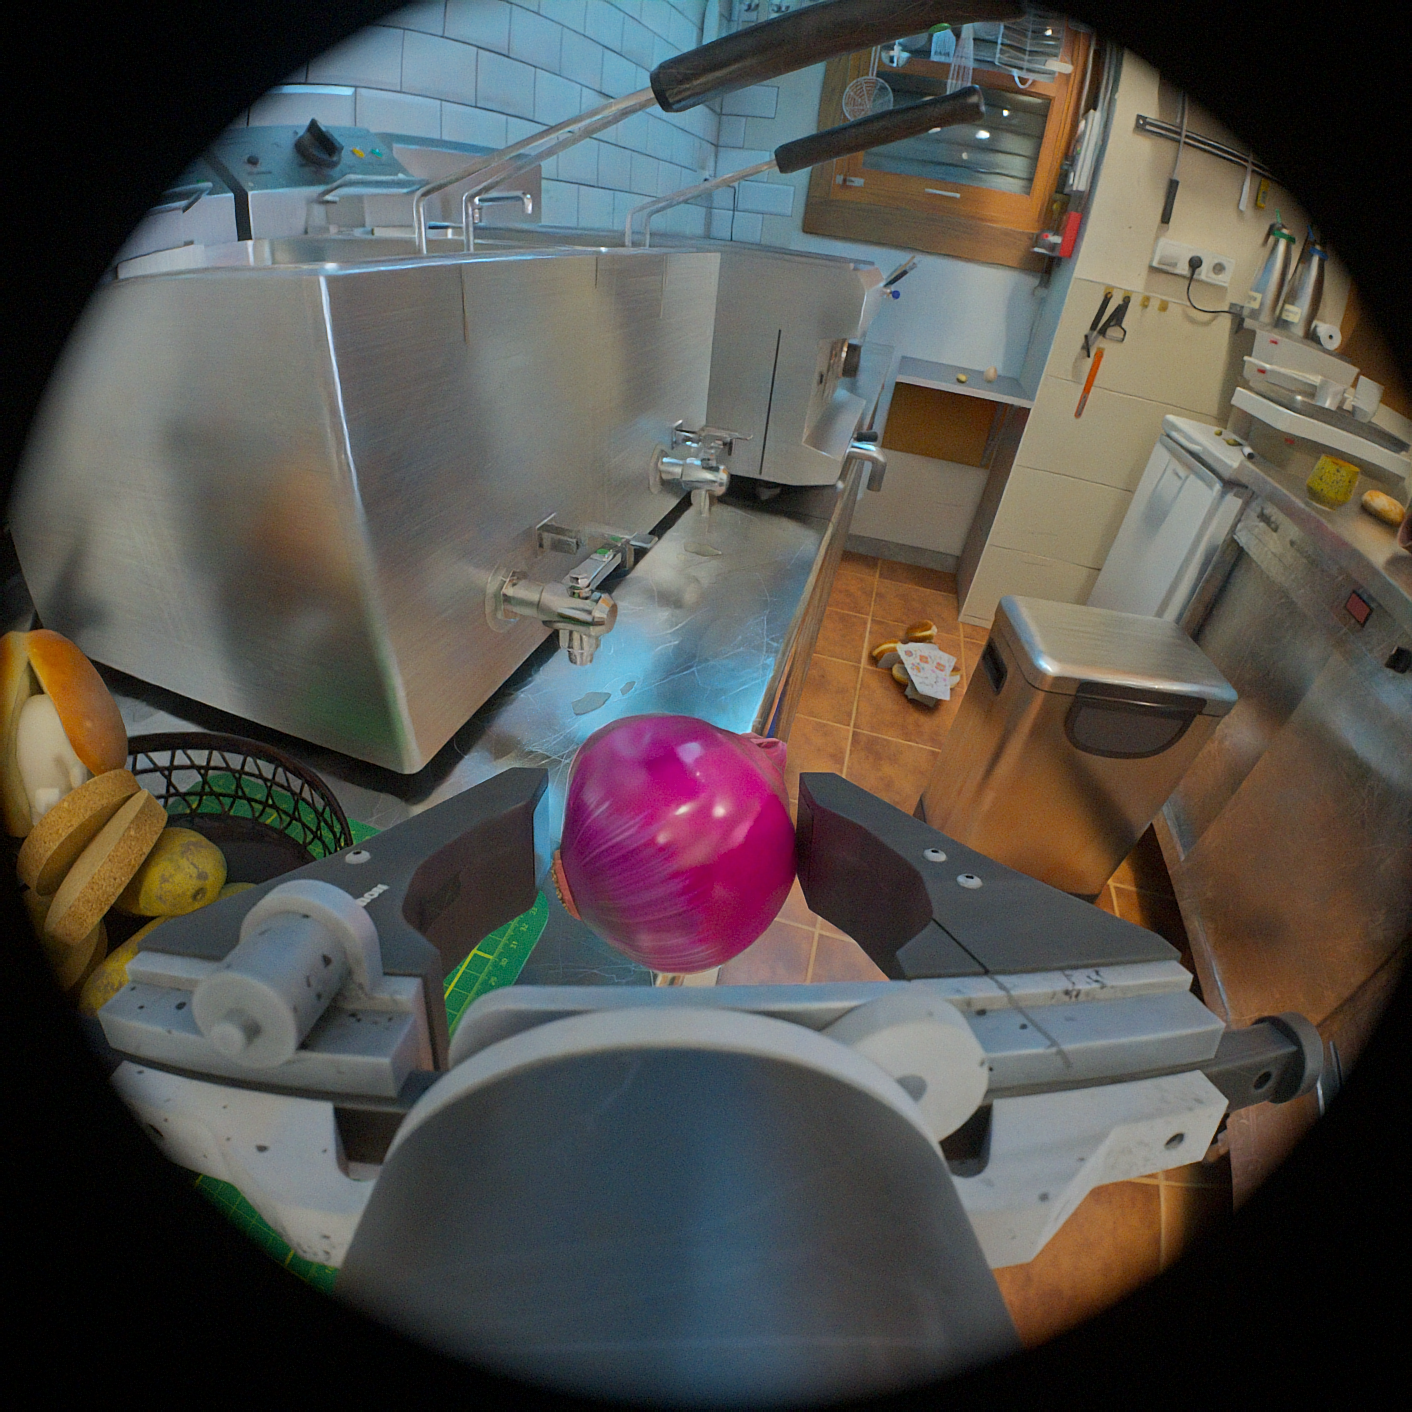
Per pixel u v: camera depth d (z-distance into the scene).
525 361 0.368
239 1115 0.059
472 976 0.285
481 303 0.314
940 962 0.084
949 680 1.956
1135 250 1.636
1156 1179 0.916
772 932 1.263
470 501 0.353
